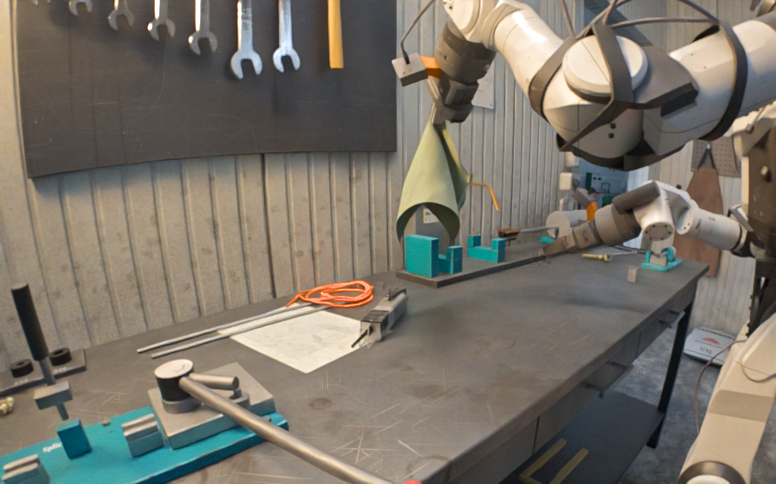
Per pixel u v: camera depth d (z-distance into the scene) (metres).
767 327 0.528
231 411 0.372
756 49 0.280
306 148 0.930
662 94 0.297
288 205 0.954
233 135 0.796
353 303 0.931
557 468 1.389
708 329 2.842
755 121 0.422
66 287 0.640
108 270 0.695
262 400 0.472
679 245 2.943
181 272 0.811
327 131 0.955
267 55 0.786
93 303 0.687
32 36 0.456
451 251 1.082
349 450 0.445
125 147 0.645
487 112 1.360
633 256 1.518
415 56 0.553
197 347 0.695
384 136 1.079
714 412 0.642
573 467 1.375
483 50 0.510
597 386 0.750
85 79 0.549
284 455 0.431
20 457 0.349
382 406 0.533
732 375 0.584
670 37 2.518
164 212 0.750
